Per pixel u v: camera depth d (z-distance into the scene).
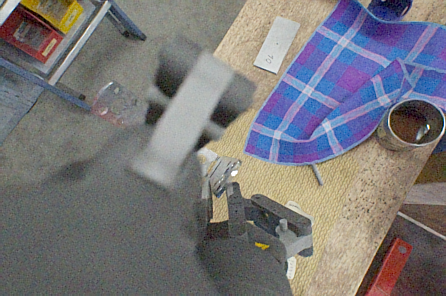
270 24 0.475
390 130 0.371
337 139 0.417
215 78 0.071
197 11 1.411
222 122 0.081
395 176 0.407
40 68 1.394
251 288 0.125
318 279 0.394
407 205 0.849
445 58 0.398
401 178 0.406
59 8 1.436
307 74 0.443
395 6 0.443
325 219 0.403
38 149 1.371
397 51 0.436
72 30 1.413
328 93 0.434
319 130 0.408
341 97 0.430
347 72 0.436
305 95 0.442
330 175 0.413
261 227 0.234
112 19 1.312
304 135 0.419
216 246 0.148
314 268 0.393
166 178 0.060
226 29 1.374
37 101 1.420
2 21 0.955
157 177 0.059
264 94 0.453
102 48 1.435
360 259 0.393
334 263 0.396
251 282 0.128
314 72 0.442
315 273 0.396
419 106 0.388
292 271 0.392
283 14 0.475
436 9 0.445
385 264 1.070
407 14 0.449
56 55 1.397
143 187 0.051
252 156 0.431
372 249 0.394
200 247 0.149
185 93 0.069
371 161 0.415
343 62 0.440
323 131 0.410
